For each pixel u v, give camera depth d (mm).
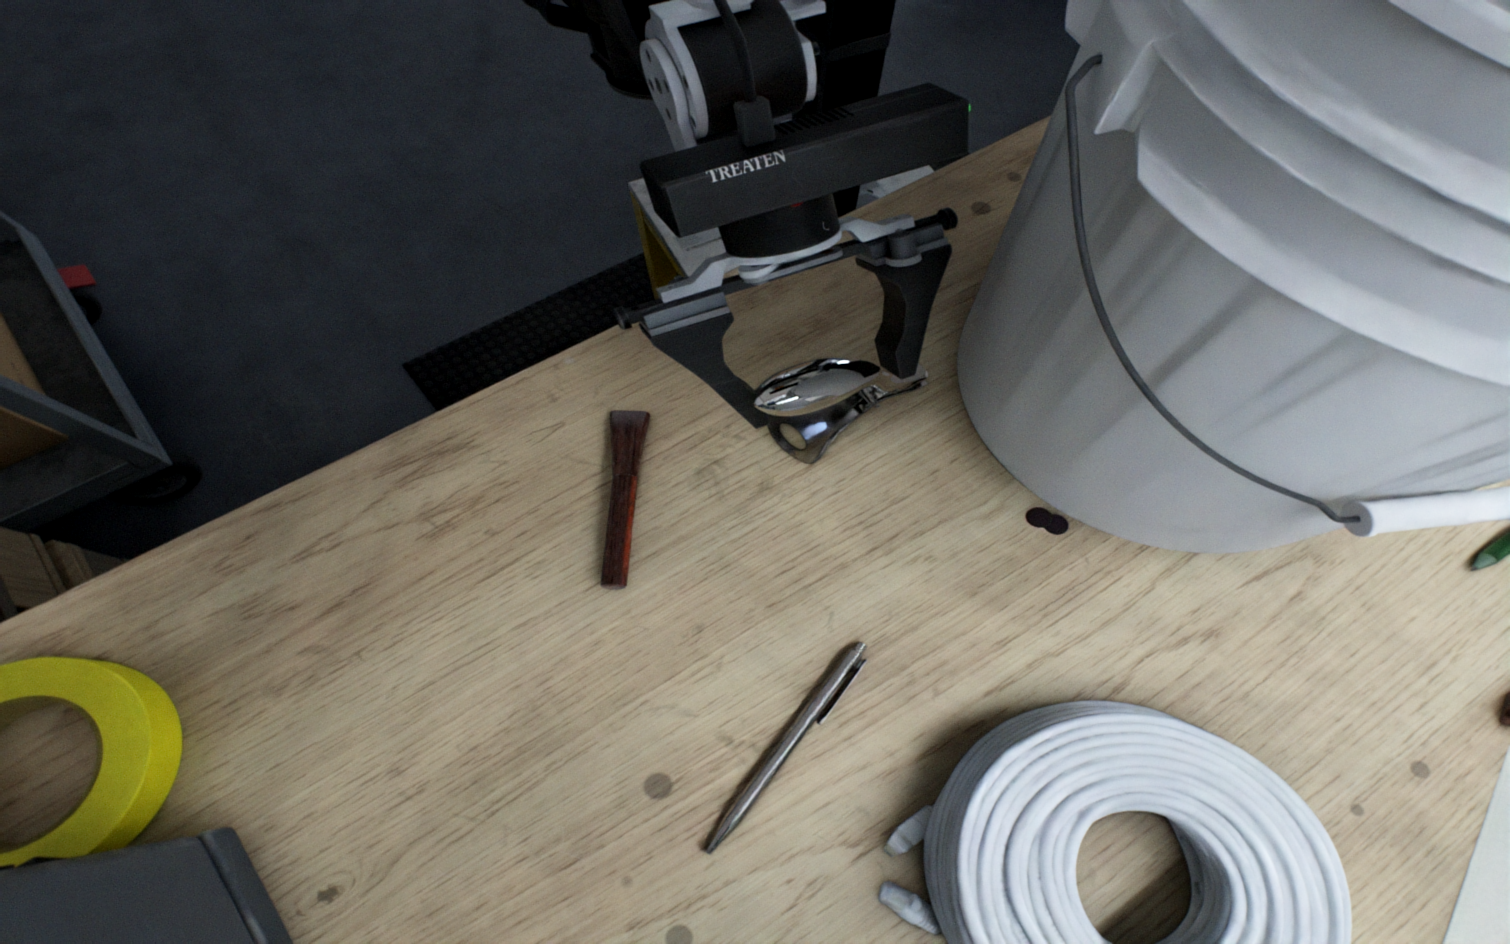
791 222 373
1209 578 469
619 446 486
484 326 1514
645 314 393
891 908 385
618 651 446
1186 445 350
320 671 439
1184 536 445
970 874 352
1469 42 166
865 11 706
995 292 429
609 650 446
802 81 345
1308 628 457
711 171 299
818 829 409
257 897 373
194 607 454
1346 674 446
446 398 1445
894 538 477
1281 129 215
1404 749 429
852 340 537
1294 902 350
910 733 429
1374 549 478
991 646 450
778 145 307
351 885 395
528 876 398
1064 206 326
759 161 302
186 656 442
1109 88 252
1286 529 409
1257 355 279
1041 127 625
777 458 499
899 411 514
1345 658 450
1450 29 167
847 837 407
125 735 402
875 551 473
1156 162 257
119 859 319
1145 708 414
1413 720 436
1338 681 444
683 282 401
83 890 295
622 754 423
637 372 524
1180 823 373
